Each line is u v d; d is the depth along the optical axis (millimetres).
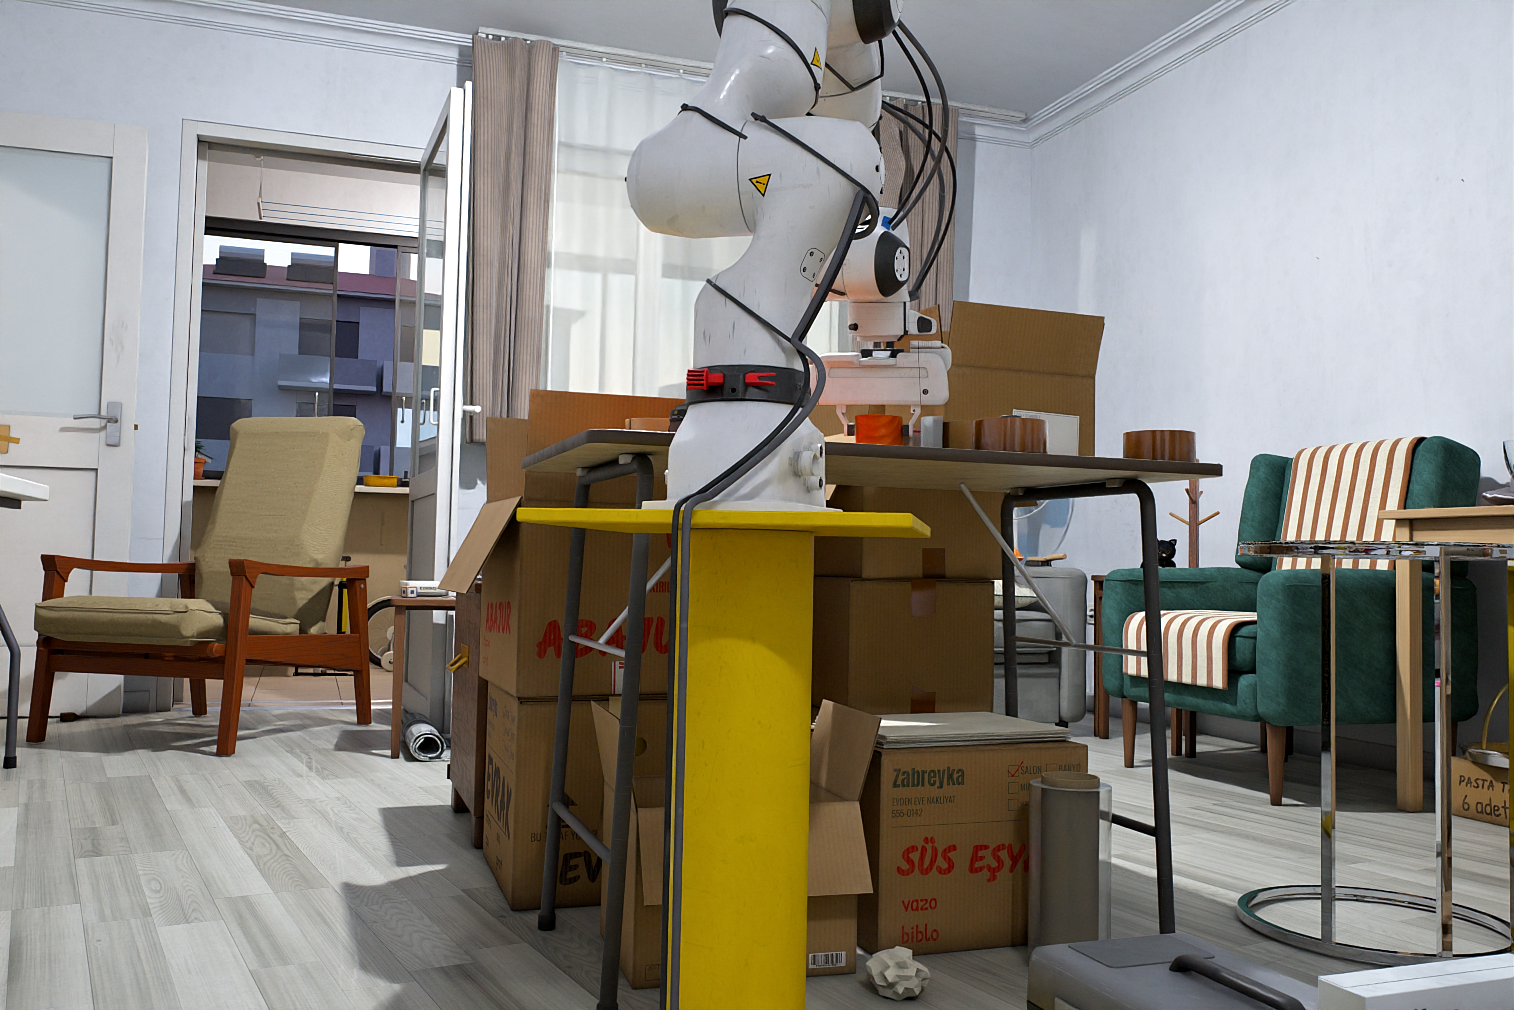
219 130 4685
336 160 5060
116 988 1657
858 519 1041
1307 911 2168
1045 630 4318
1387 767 3773
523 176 4827
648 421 1858
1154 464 1799
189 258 4633
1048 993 1286
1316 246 4135
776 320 1191
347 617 6677
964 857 1903
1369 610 3180
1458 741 3559
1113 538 5117
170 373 4593
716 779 1157
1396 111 3847
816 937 1768
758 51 1244
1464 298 3595
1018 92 5358
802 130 1187
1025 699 4328
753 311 1186
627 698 1594
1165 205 4882
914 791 1879
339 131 4821
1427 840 2780
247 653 3641
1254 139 4429
